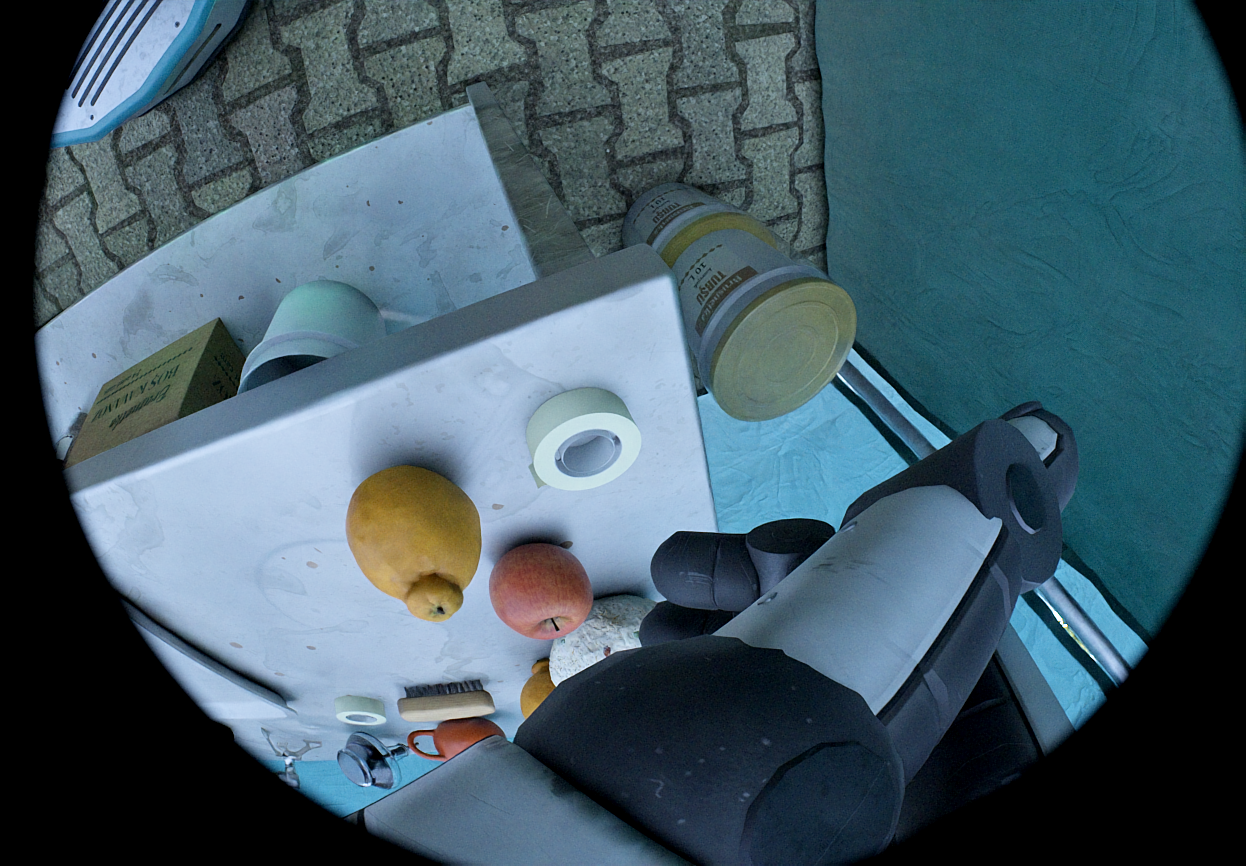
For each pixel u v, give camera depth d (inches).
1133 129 18.25
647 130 41.93
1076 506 28.37
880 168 40.33
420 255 32.80
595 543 13.30
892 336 47.16
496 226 33.86
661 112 41.58
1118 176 20.02
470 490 10.80
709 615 4.76
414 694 14.83
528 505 11.65
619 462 10.81
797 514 43.19
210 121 28.20
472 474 10.59
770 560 4.02
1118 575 23.65
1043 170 25.17
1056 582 28.21
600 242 45.37
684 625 4.67
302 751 15.21
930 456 2.51
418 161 29.93
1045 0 20.47
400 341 9.70
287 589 10.44
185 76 21.85
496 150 20.68
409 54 32.51
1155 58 15.24
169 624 9.53
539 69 36.63
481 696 15.03
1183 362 17.90
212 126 28.44
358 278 31.82
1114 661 20.53
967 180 31.69
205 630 10.17
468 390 9.55
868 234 45.34
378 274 32.25
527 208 15.52
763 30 40.96
